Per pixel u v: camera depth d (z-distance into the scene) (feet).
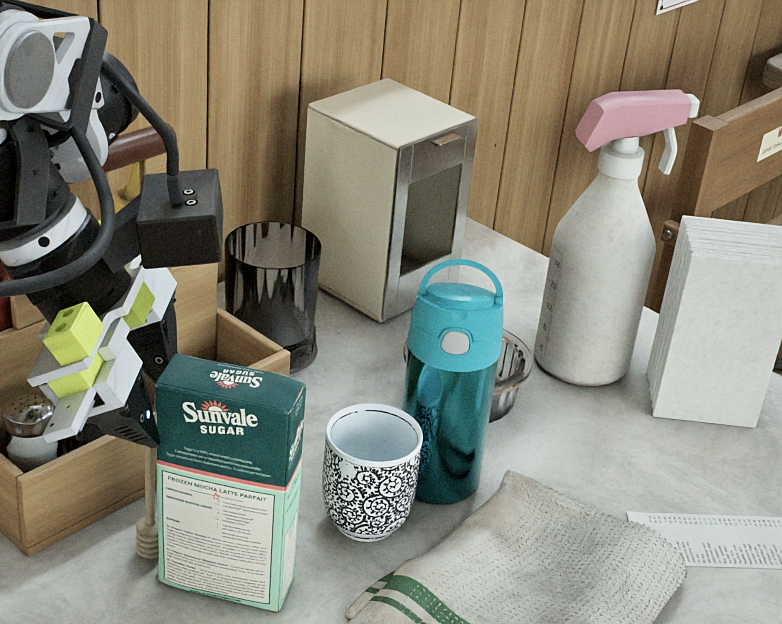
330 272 4.133
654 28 5.578
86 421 2.627
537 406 3.777
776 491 3.539
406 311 4.145
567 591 3.039
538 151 5.339
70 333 2.468
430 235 4.245
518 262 4.457
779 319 3.569
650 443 3.673
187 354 3.617
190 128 3.897
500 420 3.708
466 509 3.380
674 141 3.606
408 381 3.257
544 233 5.675
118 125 2.713
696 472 3.580
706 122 4.735
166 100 3.781
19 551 3.128
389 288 3.981
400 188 3.801
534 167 5.370
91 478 3.151
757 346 3.621
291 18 3.999
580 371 3.834
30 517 3.057
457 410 3.218
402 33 4.404
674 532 3.365
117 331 2.628
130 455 3.216
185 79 3.798
